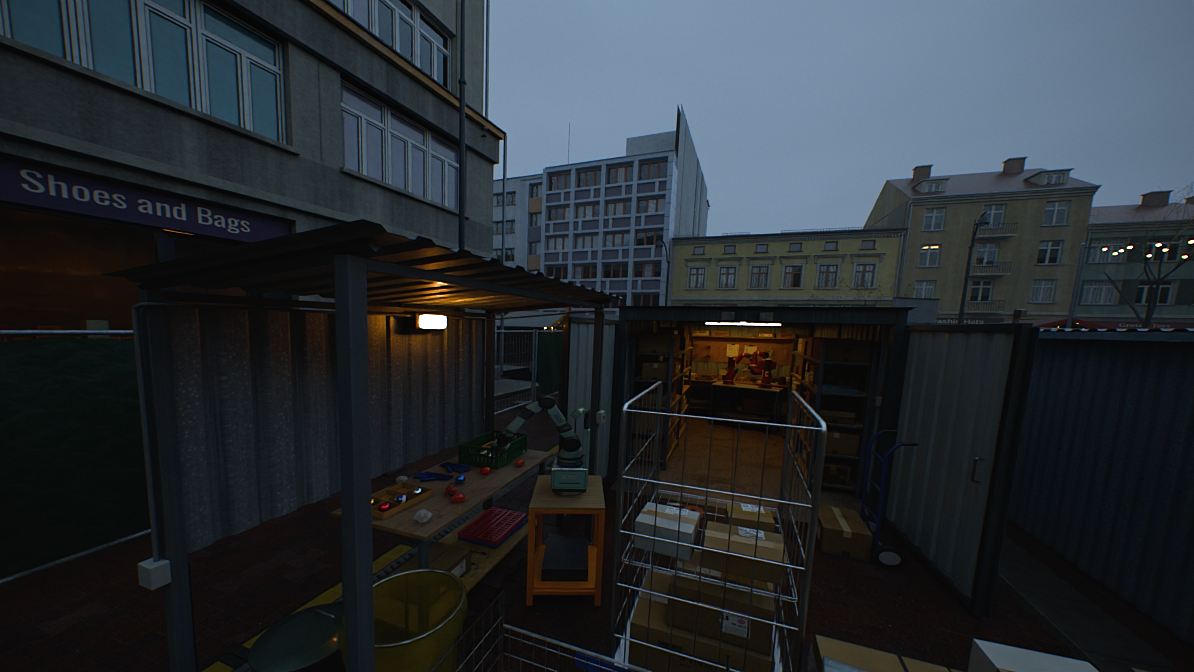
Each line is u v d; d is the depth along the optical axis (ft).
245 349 5.041
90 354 7.474
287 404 5.572
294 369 5.669
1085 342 9.097
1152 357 7.608
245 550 8.732
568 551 7.921
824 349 12.146
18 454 6.765
